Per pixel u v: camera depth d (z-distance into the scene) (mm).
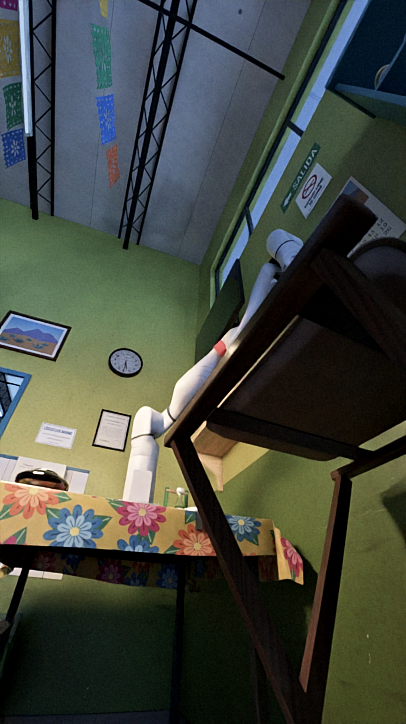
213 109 2707
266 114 2605
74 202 3410
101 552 1239
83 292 2873
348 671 594
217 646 1126
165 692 1342
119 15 2222
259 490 1150
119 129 2845
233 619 1072
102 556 1231
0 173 3152
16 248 2909
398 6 782
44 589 1421
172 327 3039
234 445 1487
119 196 3358
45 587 1427
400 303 306
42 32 2294
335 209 217
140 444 906
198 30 2114
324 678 373
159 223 3606
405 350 185
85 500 704
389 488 628
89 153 3012
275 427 513
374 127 989
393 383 410
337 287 219
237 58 2416
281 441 557
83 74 2511
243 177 2859
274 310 284
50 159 3052
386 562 587
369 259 283
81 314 2685
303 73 1983
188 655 1350
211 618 1235
